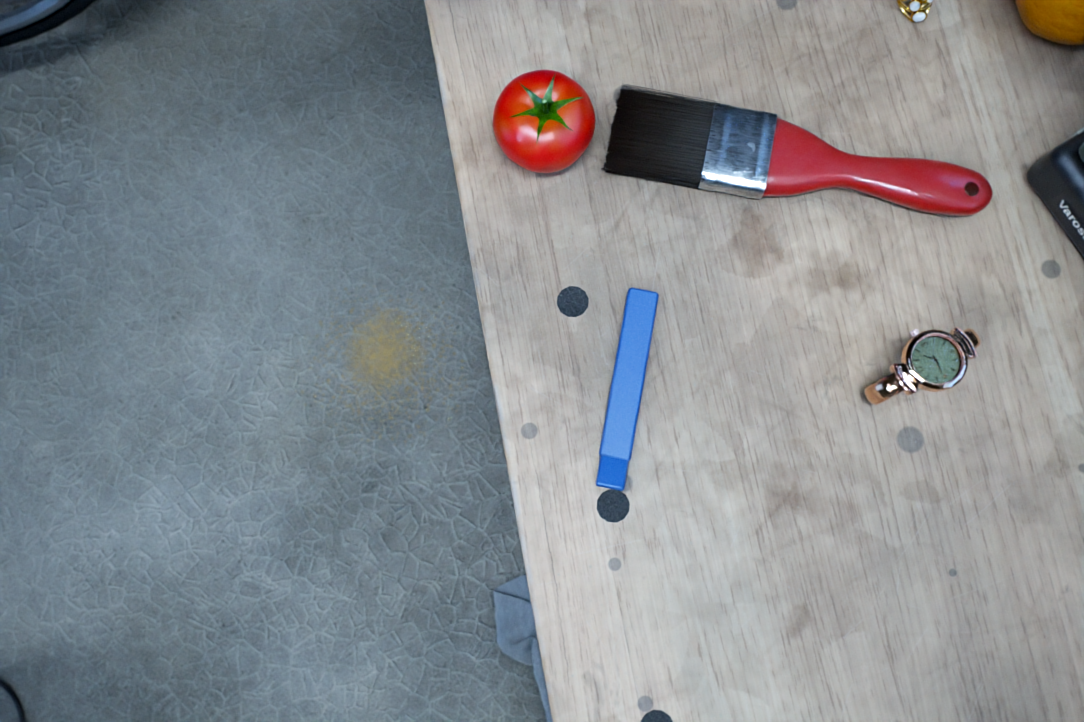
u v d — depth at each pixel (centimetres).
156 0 160.3
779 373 54.7
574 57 58.8
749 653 51.9
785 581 52.6
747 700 51.5
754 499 53.5
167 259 151.7
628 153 55.8
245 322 149.4
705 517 53.4
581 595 52.8
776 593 52.5
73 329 150.1
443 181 152.7
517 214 57.0
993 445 53.6
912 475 53.4
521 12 59.5
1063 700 51.0
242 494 144.4
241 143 155.0
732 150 55.5
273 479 144.6
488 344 55.7
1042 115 57.1
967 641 51.7
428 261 150.3
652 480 53.8
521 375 55.2
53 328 150.2
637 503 53.6
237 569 142.3
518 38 59.2
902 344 54.8
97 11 160.3
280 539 142.9
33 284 151.7
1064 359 54.4
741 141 55.6
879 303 55.3
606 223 56.7
